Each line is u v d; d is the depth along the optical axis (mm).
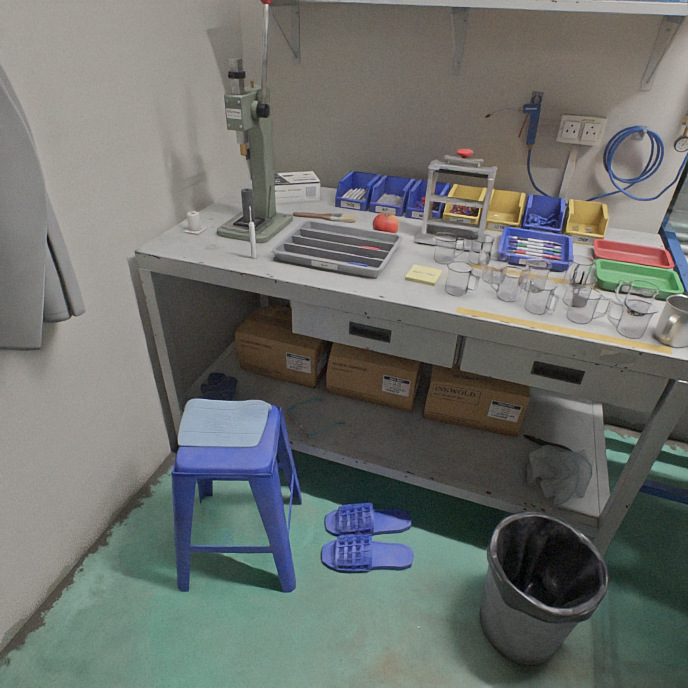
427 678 1249
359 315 1245
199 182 1638
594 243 1412
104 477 1508
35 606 1355
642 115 1433
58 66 1078
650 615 1389
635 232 1563
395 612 1379
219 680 1234
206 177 1668
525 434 1633
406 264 1345
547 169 1589
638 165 1501
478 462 1531
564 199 1568
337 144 1771
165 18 1341
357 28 1556
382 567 1472
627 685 1247
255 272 1287
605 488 1462
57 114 1100
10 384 1134
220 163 1727
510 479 1481
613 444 1911
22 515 1247
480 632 1341
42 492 1292
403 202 1606
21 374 1156
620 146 1491
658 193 1523
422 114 1626
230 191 1825
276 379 1829
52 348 1223
